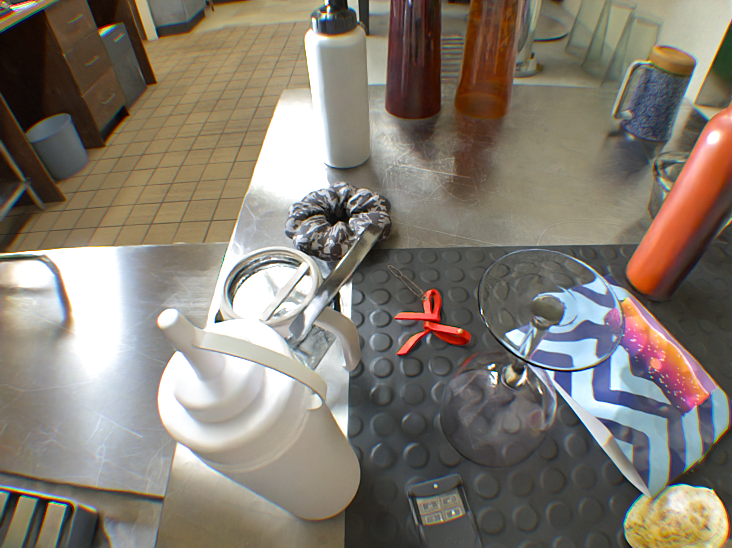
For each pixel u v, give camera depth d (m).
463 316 0.343
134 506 0.275
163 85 2.938
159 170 2.150
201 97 2.727
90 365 0.348
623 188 0.455
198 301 0.394
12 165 1.734
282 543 0.238
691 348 0.310
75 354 0.356
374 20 0.962
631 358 0.294
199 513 0.249
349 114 0.434
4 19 1.448
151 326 0.376
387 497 0.252
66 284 0.415
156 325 0.377
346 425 0.289
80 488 0.281
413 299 0.356
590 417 0.277
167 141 2.353
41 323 0.380
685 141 0.528
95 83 2.204
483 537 0.233
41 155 2.011
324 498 0.208
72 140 2.098
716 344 0.310
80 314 0.387
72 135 2.093
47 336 0.369
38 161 1.810
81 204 1.998
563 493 0.247
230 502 0.254
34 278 0.423
